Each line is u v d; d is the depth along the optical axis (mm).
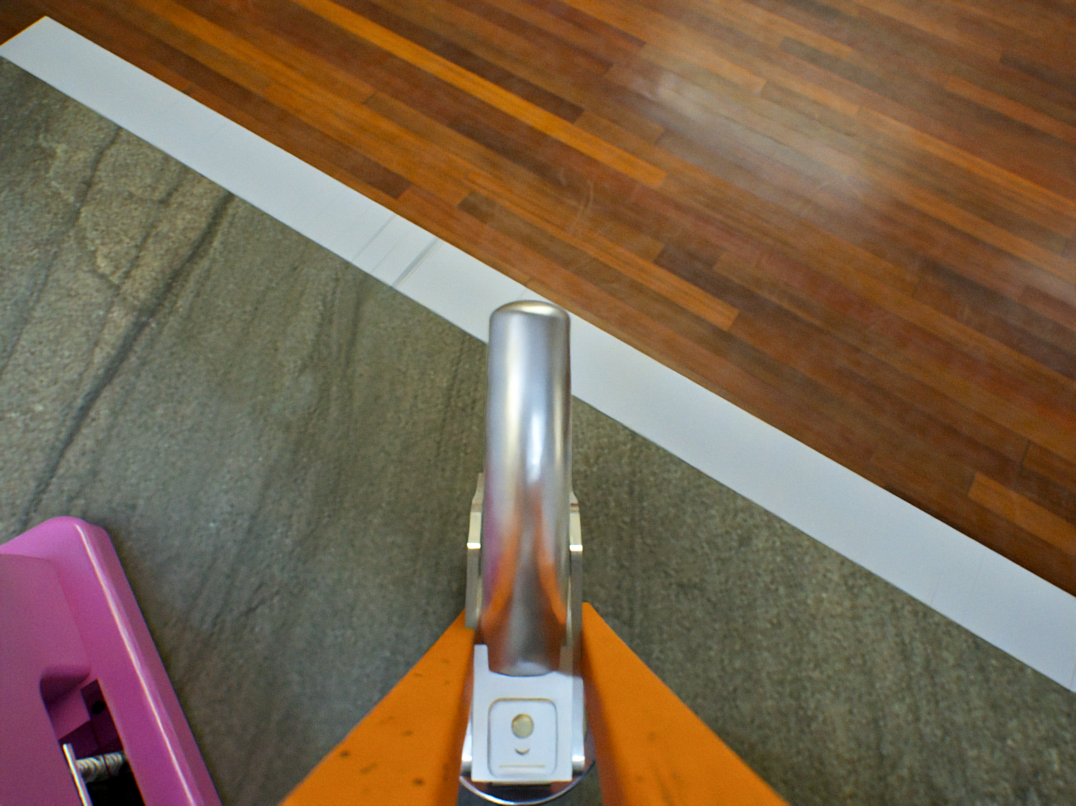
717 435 221
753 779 81
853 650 191
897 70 1618
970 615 200
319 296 235
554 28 1636
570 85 1553
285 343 227
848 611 196
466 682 120
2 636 145
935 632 194
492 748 134
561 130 1491
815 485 215
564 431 123
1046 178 1485
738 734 181
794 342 1277
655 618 193
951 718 184
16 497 201
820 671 188
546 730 135
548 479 122
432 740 92
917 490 1158
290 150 1435
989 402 1237
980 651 192
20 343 223
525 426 120
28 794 126
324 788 80
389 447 212
